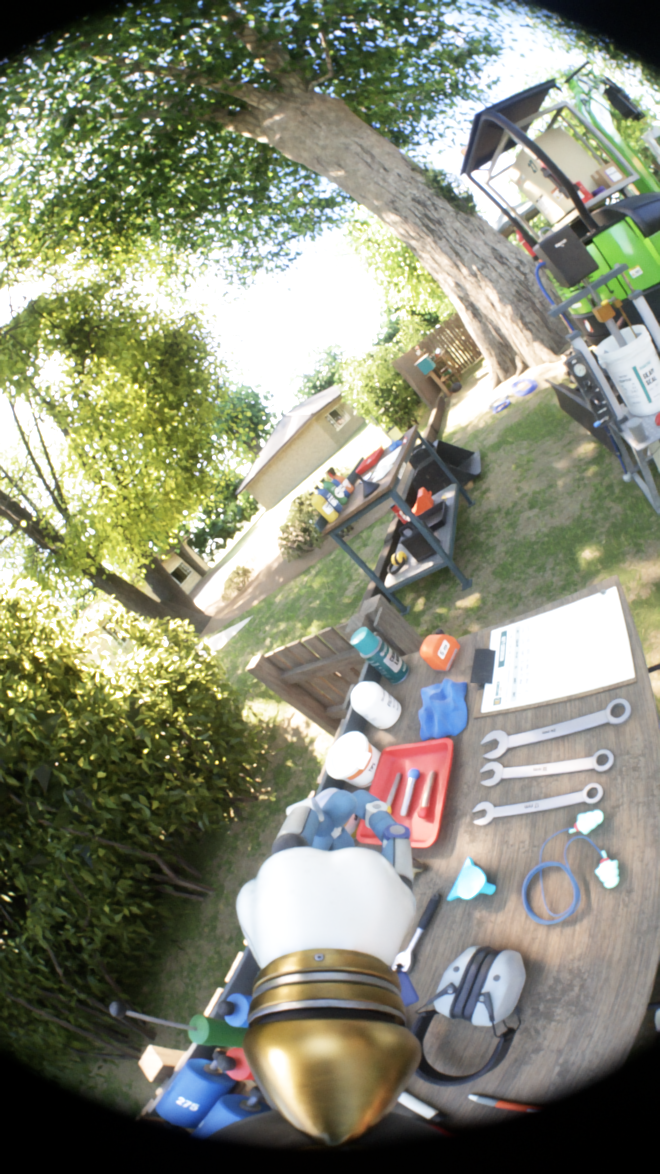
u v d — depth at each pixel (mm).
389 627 1278
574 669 521
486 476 3179
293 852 133
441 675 790
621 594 541
